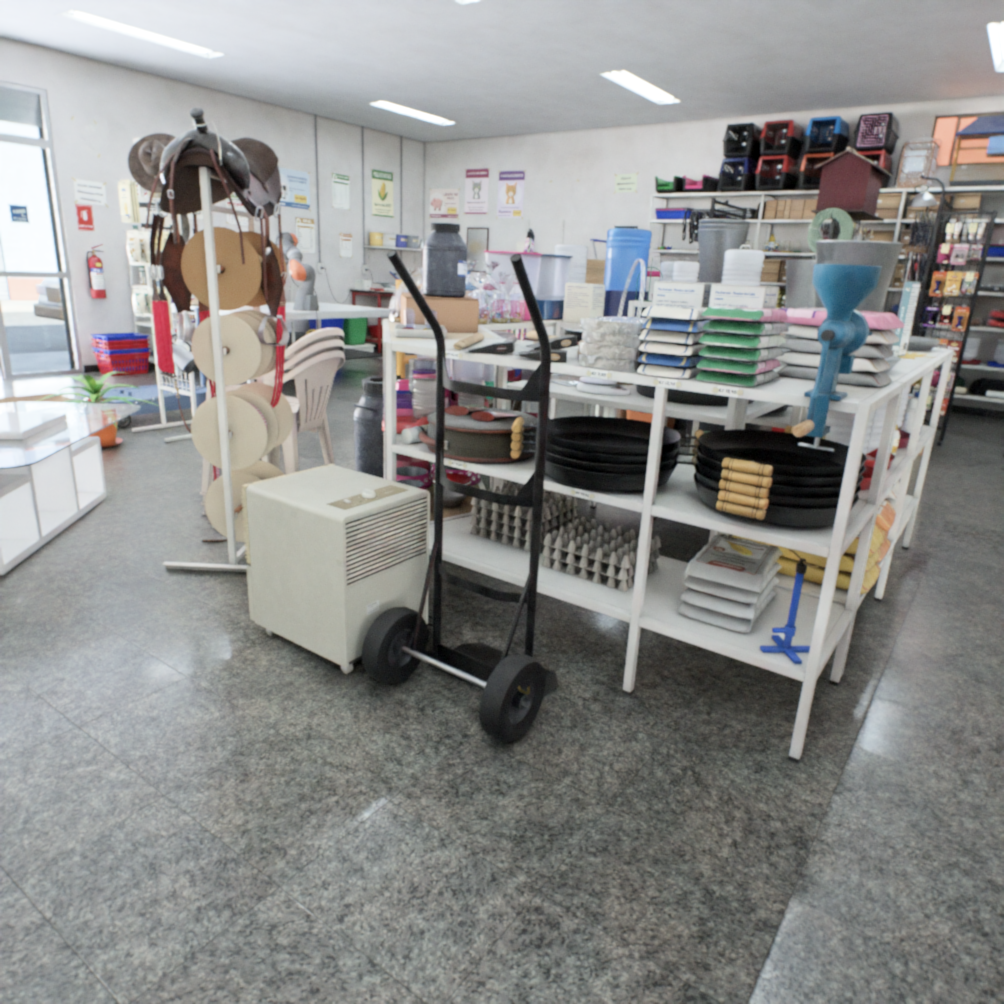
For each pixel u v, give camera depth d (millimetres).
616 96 7352
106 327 7468
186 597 2632
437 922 1373
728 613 2000
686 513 1913
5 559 2783
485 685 1836
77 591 2639
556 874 1495
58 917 1348
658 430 1899
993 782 1838
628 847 1575
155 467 4218
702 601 2043
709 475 1903
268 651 2295
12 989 1213
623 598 2184
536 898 1436
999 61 5812
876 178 5855
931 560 3328
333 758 1814
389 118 8983
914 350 3001
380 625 2061
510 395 1805
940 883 1518
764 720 2054
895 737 2004
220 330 2606
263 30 5755
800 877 1516
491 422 2339
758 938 1371
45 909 1363
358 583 2109
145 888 1418
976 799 1774
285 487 2240
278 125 8578
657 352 1848
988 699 2212
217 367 2626
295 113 8729
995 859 1589
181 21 5627
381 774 1765
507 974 1278
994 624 2715
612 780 1781
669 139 8489
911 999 1267
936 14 4772
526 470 2256
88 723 1905
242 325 2672
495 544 2566
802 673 1815
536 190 9658
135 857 1489
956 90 6556
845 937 1381
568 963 1304
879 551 2447
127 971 1252
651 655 2378
